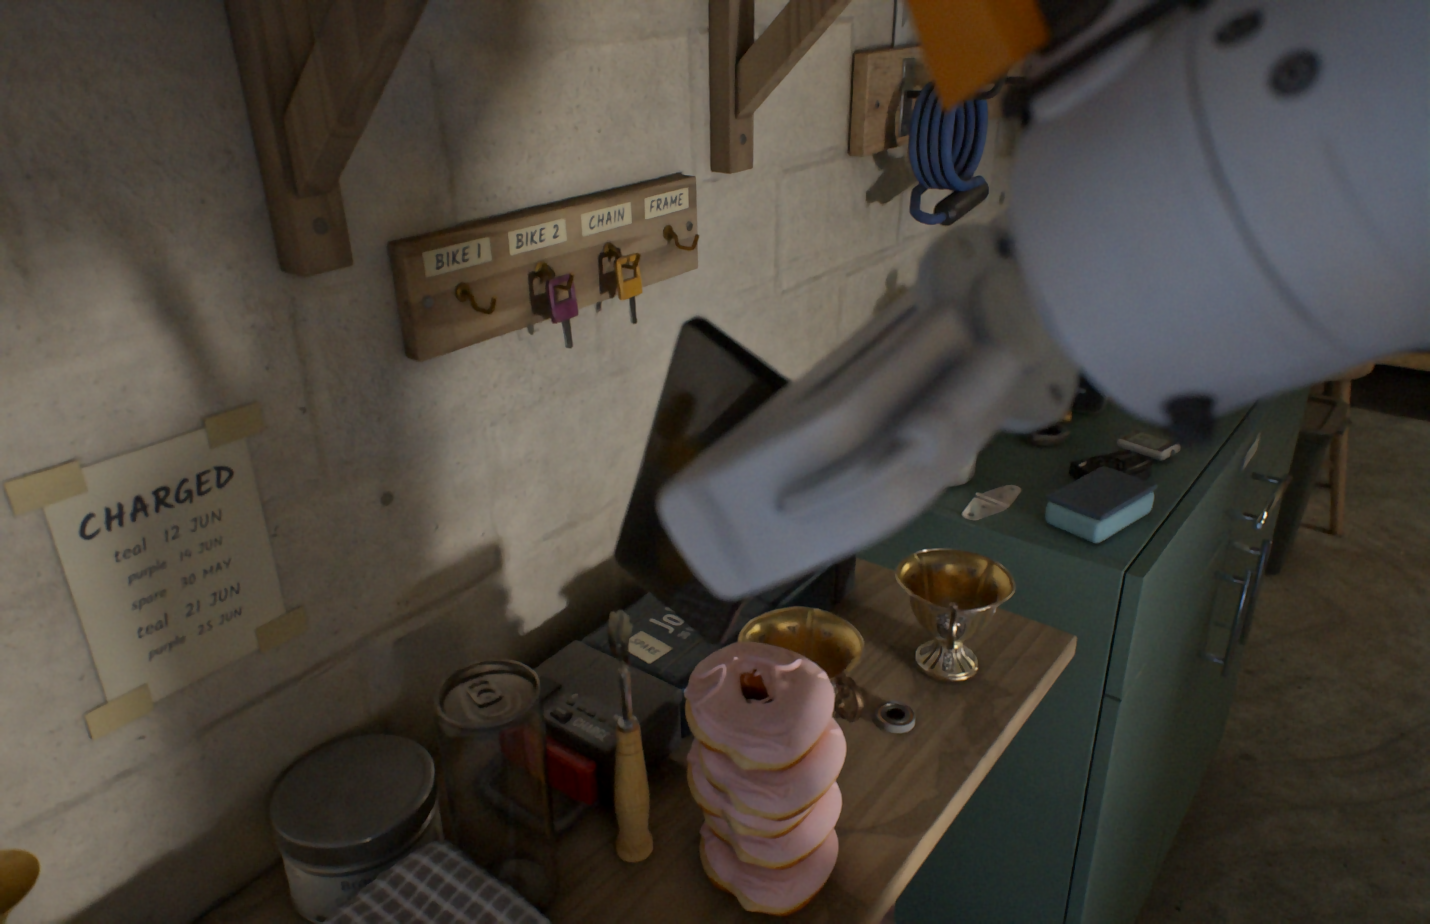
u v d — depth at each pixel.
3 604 0.519
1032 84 0.255
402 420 0.681
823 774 0.600
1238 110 0.203
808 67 0.954
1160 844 1.624
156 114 0.517
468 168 0.674
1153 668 1.173
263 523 0.618
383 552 0.697
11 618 0.523
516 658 0.833
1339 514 2.815
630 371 0.856
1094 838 1.148
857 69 1.008
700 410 0.389
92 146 0.498
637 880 0.674
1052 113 0.247
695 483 0.259
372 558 0.691
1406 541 2.802
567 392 0.801
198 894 0.651
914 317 0.277
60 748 0.559
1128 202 0.220
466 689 0.608
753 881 0.636
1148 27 0.232
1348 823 1.899
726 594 0.272
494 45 0.667
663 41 0.791
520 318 0.721
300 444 0.626
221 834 0.653
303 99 0.527
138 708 0.586
